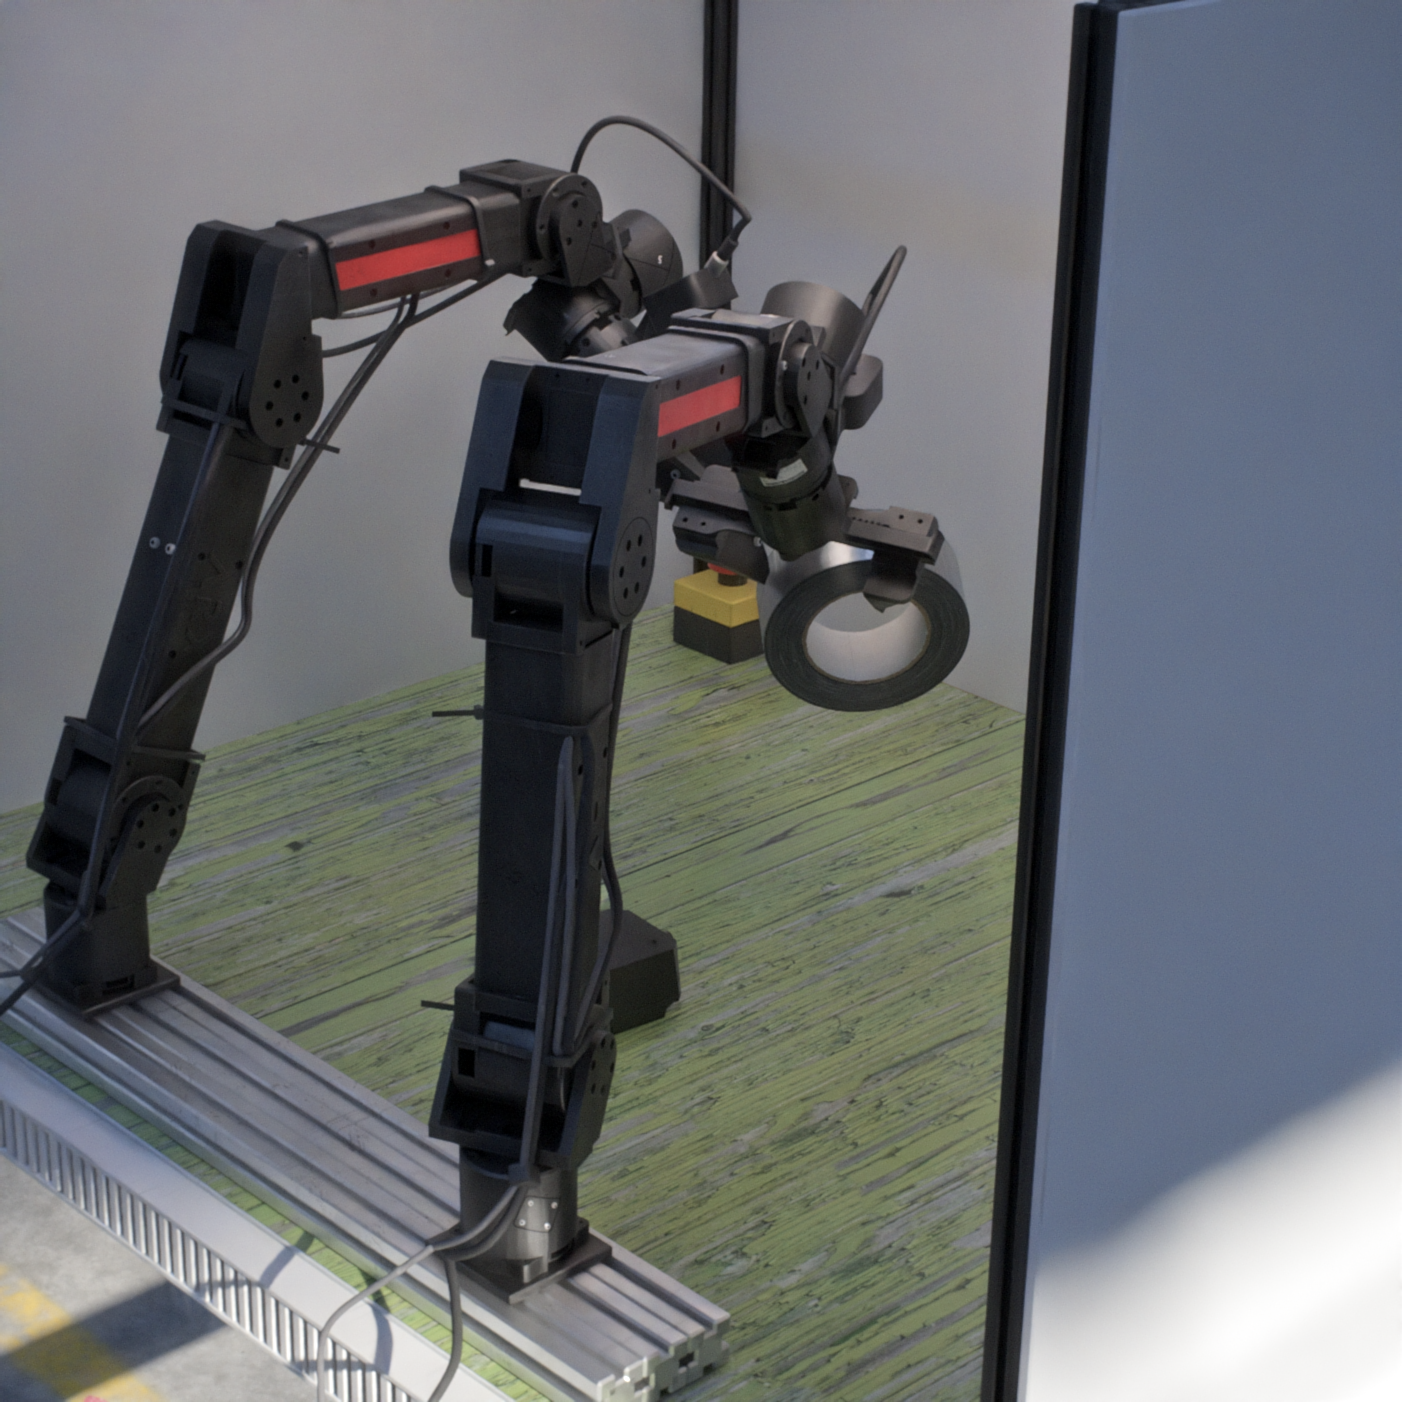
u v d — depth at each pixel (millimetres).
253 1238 1630
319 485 2223
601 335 1925
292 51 2090
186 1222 1643
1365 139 1111
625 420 1419
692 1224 1645
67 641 2108
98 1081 1763
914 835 2110
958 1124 1749
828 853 2081
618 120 1879
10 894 1998
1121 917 1153
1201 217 1055
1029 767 1119
